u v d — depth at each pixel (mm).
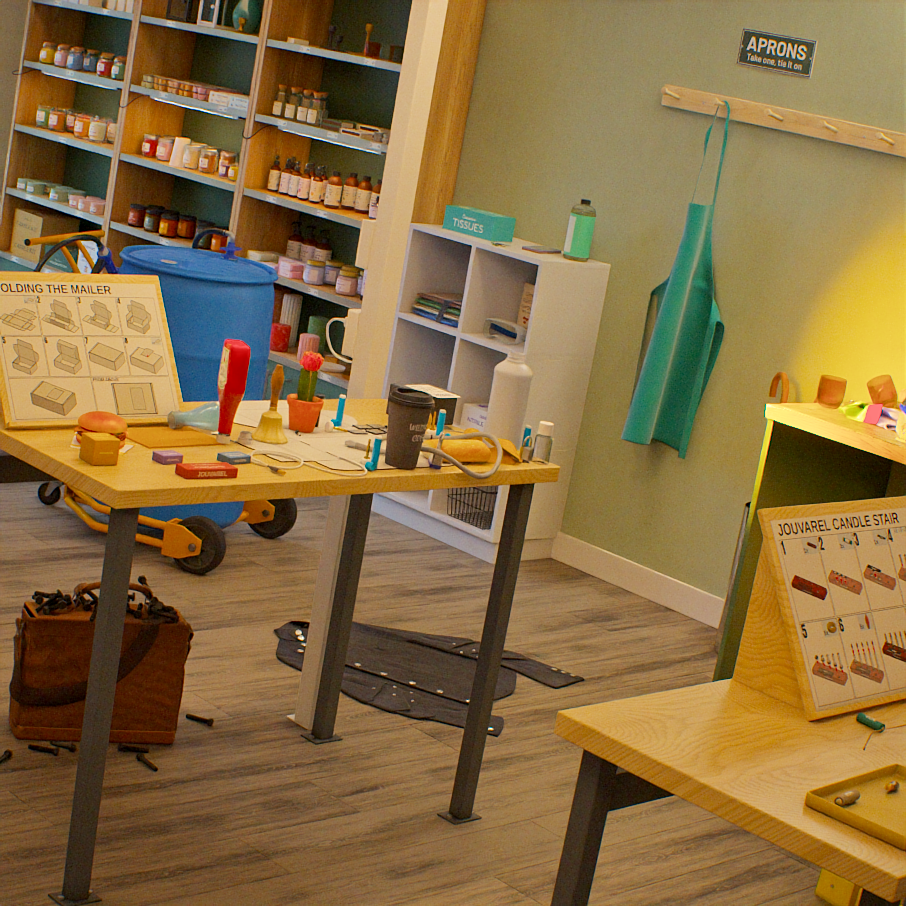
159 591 5882
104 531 6193
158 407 4153
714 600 6476
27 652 4545
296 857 4239
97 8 8362
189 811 4377
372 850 4340
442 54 7054
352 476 3995
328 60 7752
